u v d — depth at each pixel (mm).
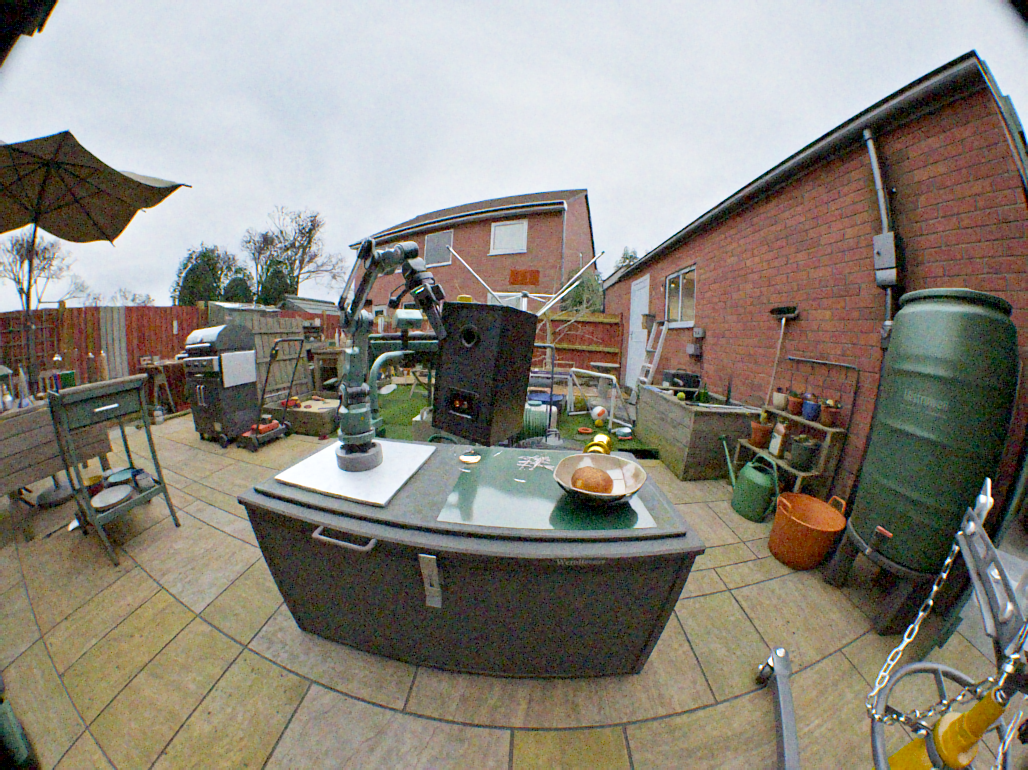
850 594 650
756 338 1997
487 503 646
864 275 908
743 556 1083
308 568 562
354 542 526
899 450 506
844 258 1026
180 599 499
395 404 3965
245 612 603
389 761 334
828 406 1153
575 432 3090
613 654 595
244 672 405
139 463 1160
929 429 392
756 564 1009
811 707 327
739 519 1394
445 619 571
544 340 6662
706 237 2617
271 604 683
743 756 287
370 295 9902
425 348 1196
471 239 8115
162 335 2298
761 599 805
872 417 879
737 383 2275
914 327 448
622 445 2735
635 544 527
